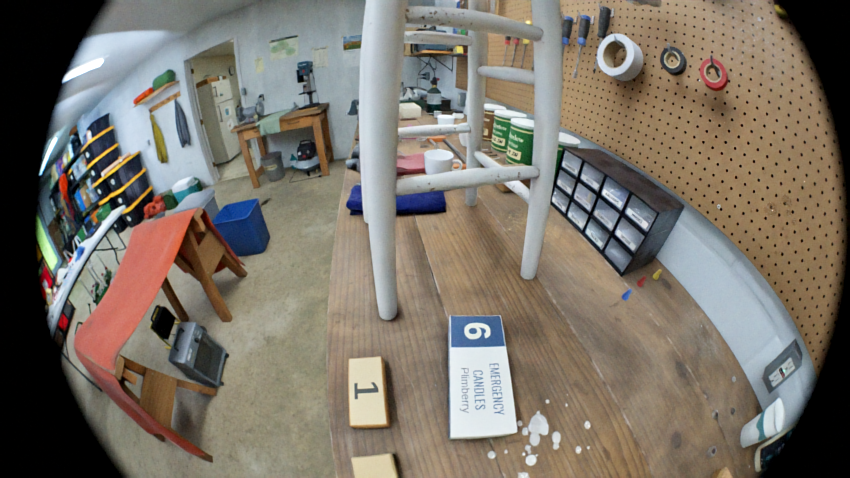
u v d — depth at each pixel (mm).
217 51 2689
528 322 345
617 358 278
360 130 394
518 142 765
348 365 280
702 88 244
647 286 389
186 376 715
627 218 392
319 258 1657
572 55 583
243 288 1348
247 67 2019
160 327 730
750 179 188
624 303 361
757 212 179
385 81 181
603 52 416
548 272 430
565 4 513
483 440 209
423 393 258
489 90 1172
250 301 1274
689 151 324
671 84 316
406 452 195
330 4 1923
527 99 880
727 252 265
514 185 381
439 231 521
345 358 287
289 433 708
